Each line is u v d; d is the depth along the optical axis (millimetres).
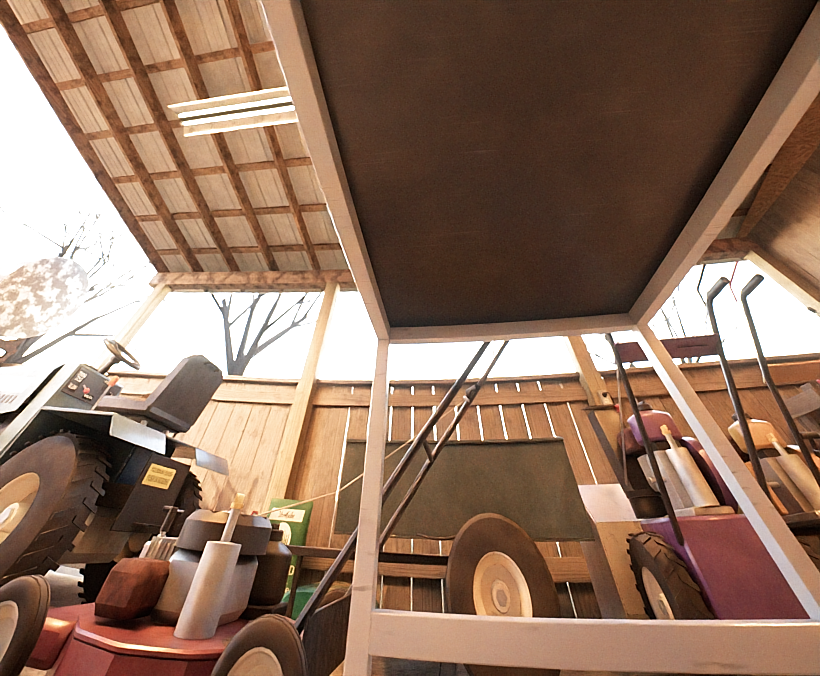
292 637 439
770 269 2611
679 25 383
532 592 773
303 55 392
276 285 3366
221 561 581
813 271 2355
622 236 632
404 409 2204
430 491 1068
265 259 3428
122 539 1132
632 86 437
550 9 382
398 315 848
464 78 444
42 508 869
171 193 3290
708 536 806
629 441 1184
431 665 881
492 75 439
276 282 3343
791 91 394
